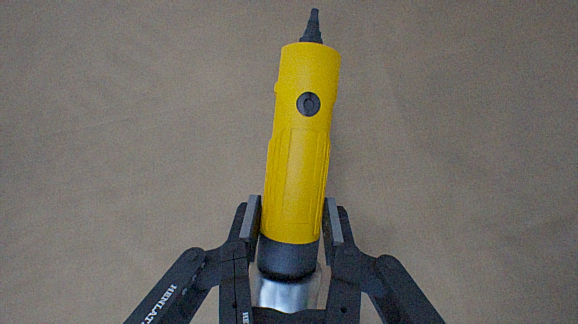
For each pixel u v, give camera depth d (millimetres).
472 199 214
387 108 252
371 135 245
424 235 210
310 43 124
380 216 220
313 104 129
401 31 280
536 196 208
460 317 189
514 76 245
